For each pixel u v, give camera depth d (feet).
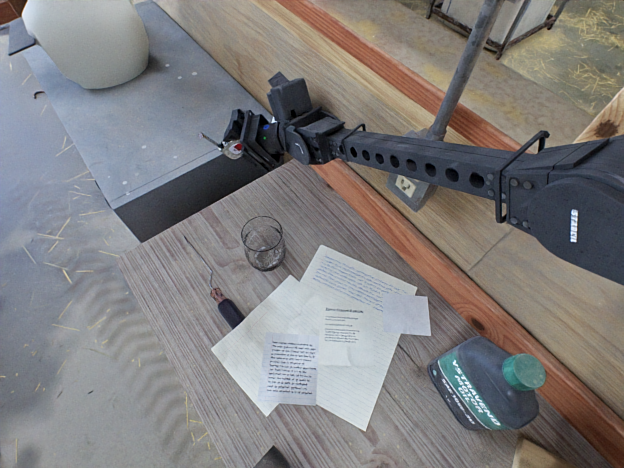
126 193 2.508
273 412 1.851
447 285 2.085
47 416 4.368
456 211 1.787
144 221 2.704
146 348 4.828
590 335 1.517
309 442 1.783
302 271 2.285
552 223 0.763
